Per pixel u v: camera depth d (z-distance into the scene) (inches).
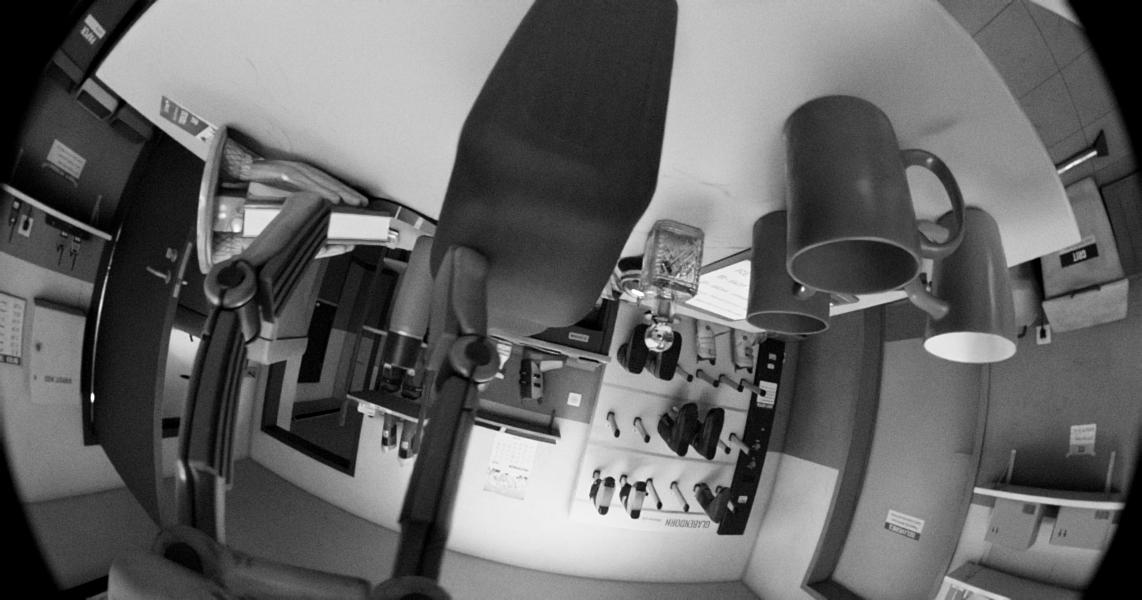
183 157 28.68
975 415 36.13
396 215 19.53
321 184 13.61
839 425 72.07
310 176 13.12
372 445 83.07
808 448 81.36
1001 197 4.18
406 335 22.01
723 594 75.91
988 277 4.62
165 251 26.14
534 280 4.70
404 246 27.58
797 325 11.62
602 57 3.60
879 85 4.28
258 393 80.71
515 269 4.55
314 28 5.50
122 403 20.98
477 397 2.68
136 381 22.34
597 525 85.18
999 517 16.35
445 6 5.38
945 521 34.09
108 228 21.74
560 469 87.13
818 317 9.16
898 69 3.63
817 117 5.47
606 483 67.74
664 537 85.89
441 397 2.45
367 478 81.18
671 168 10.18
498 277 4.69
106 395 20.14
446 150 11.78
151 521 24.12
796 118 6.10
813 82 5.18
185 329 38.55
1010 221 4.49
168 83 5.45
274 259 2.14
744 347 82.90
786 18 4.03
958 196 4.00
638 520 80.86
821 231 5.18
